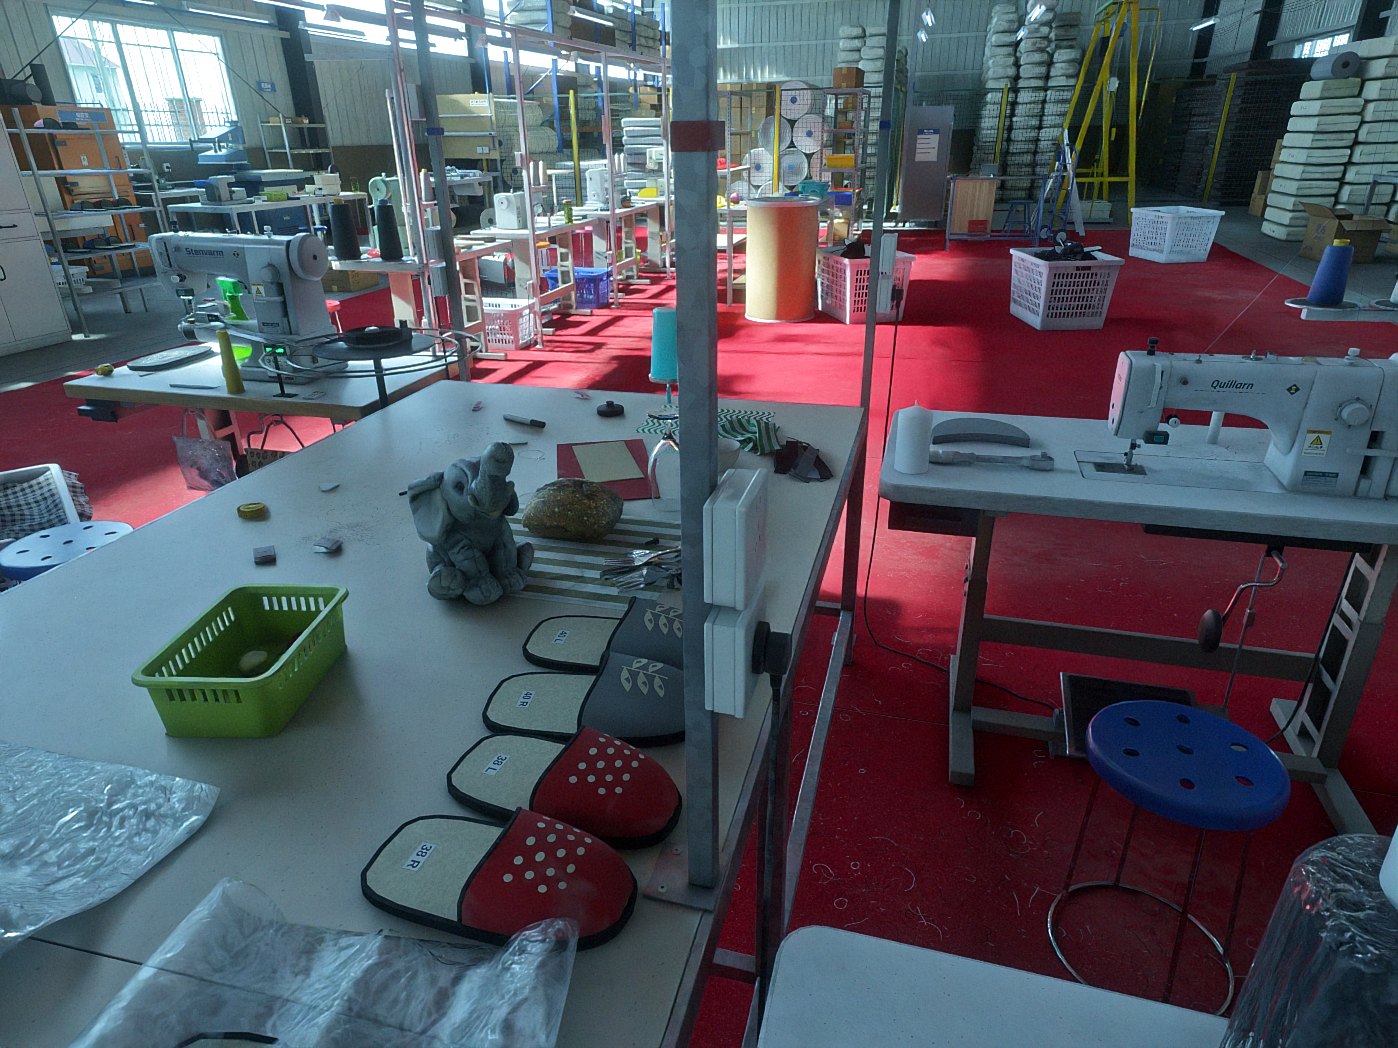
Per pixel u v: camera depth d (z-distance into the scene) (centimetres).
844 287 715.5
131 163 1020.5
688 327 62.5
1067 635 222.4
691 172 58.3
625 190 1534.2
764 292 696.9
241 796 97.2
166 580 144.2
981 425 208.0
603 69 702.9
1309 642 263.9
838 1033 72.0
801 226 675.8
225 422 294.5
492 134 1404.7
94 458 428.0
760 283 696.4
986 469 187.3
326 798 96.5
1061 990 75.4
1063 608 283.4
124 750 104.9
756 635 71.3
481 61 1709.7
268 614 124.0
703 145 57.3
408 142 460.3
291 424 474.2
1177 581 299.1
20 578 219.9
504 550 136.7
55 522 266.5
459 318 258.7
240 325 254.6
